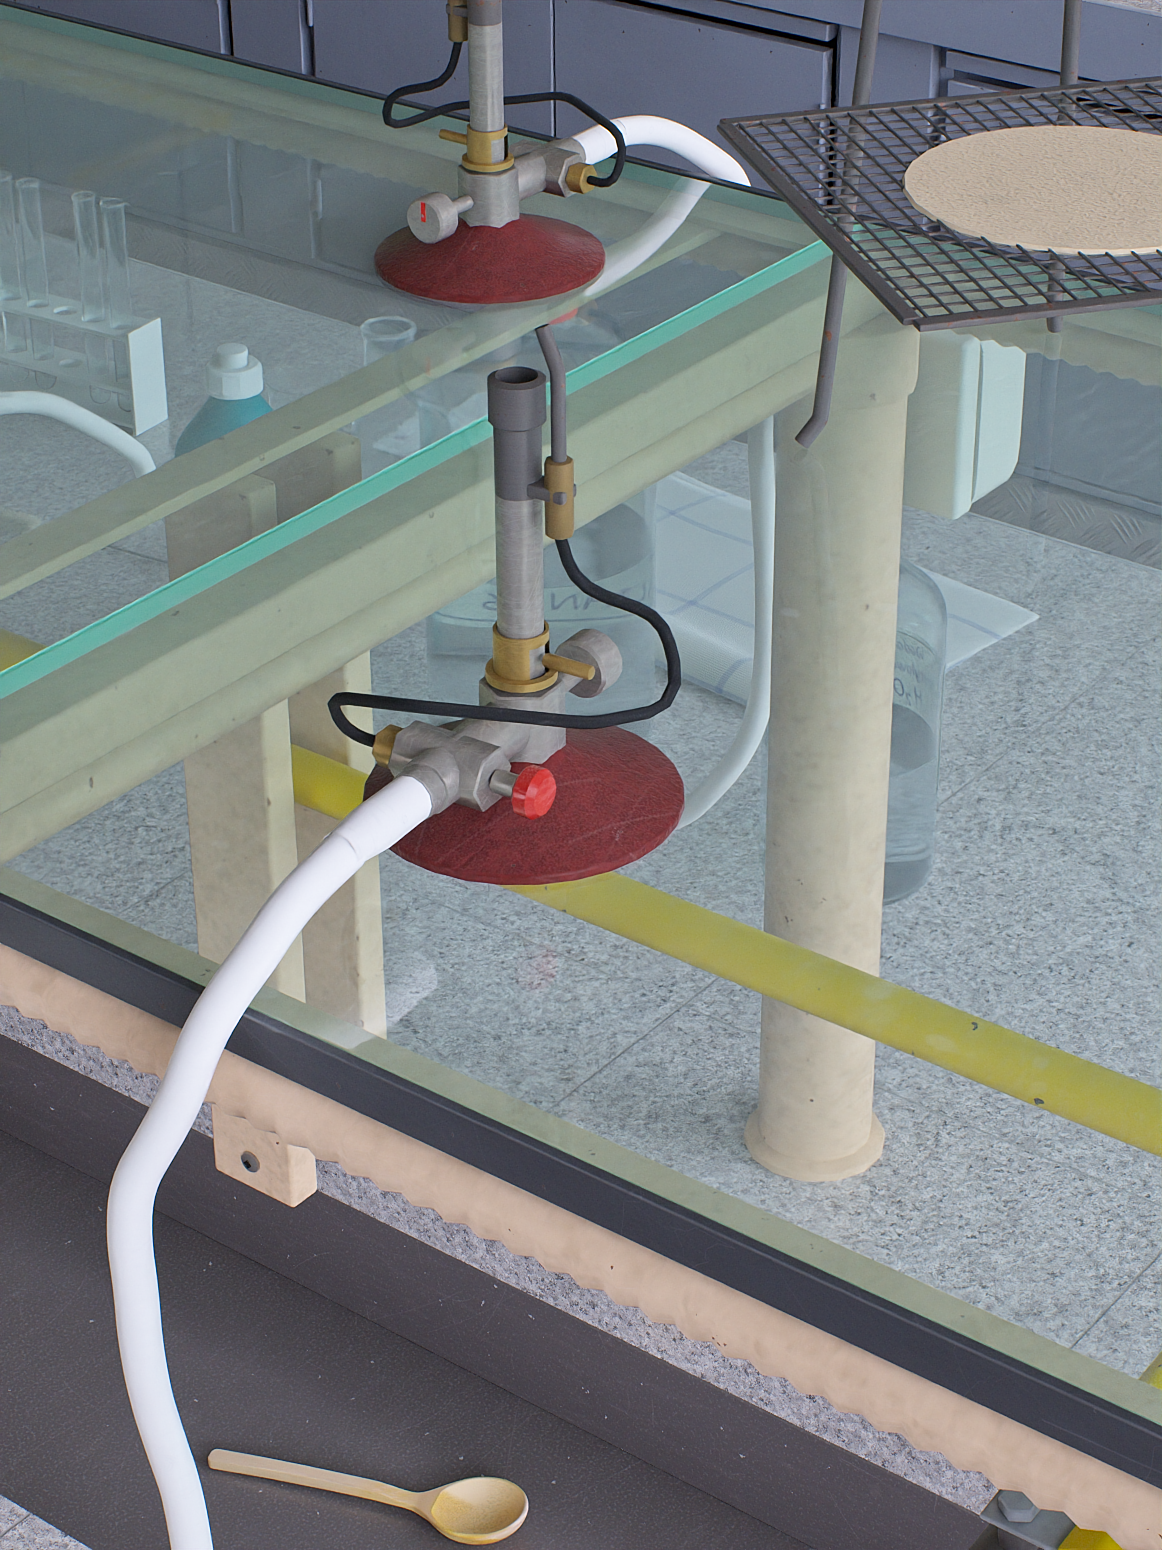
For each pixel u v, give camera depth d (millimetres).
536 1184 806
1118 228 761
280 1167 1331
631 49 3623
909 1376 755
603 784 934
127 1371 871
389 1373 1594
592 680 954
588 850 914
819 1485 1465
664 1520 1504
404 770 895
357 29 3864
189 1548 927
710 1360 1476
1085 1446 725
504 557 902
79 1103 1708
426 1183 829
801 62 3488
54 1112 1726
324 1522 1504
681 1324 789
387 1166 835
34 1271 1664
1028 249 753
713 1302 783
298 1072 848
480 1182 821
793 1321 772
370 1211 1588
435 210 1270
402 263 1301
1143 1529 720
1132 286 1289
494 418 881
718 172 1418
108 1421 1565
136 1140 848
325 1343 1614
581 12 3644
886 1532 1450
